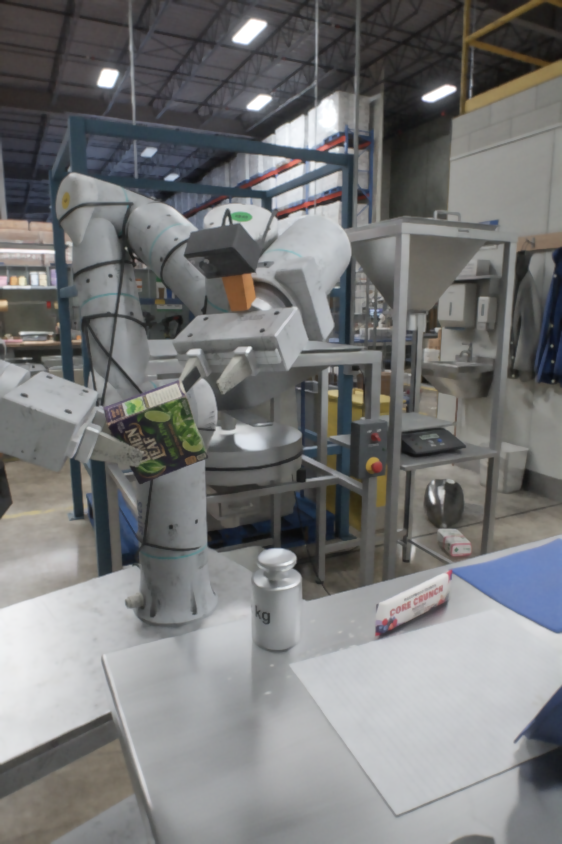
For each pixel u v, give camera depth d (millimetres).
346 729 524
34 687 815
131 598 993
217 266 594
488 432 4309
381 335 6371
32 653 897
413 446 2191
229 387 565
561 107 3508
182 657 636
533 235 3761
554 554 898
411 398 2726
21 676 840
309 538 3113
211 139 2473
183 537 973
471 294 4254
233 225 568
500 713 544
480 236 2045
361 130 17726
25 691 806
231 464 1948
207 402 961
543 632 683
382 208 24319
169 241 886
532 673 603
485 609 737
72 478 3439
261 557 652
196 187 3463
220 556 1255
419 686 585
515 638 669
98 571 2607
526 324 3769
